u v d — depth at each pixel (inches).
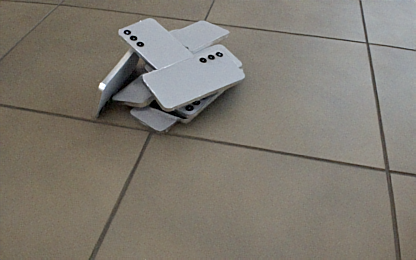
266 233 17.04
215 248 16.45
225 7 32.89
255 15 31.97
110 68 25.93
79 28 29.73
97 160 19.92
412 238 16.94
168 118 21.98
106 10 32.15
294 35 29.72
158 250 16.32
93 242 16.51
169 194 18.45
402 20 32.15
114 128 21.69
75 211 17.62
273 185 19.00
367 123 22.52
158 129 21.29
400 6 34.15
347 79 25.67
